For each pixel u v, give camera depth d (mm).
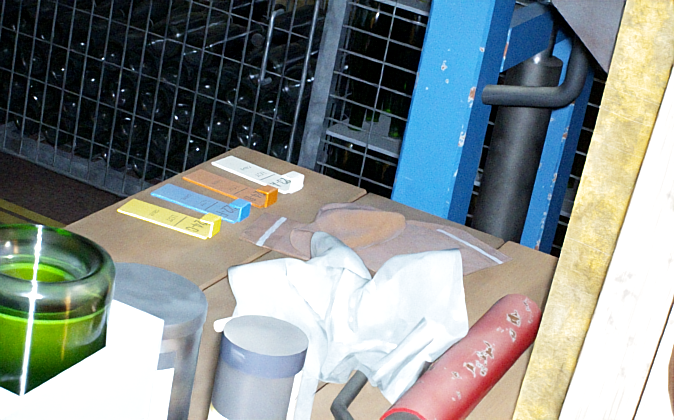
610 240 1206
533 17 2133
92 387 859
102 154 3904
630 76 1169
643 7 1152
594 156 1199
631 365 990
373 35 3339
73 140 3883
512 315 1549
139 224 1715
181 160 3809
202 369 1445
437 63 2012
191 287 1303
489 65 2023
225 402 996
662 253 982
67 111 3924
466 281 1740
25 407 799
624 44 1166
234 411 994
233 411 994
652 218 984
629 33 1162
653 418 985
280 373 984
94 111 3889
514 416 1280
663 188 981
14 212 3914
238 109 3711
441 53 2006
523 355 1596
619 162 1189
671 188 979
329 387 1459
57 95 3920
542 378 1260
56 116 3936
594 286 1220
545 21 2186
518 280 1769
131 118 3862
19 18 3861
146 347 903
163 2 4187
